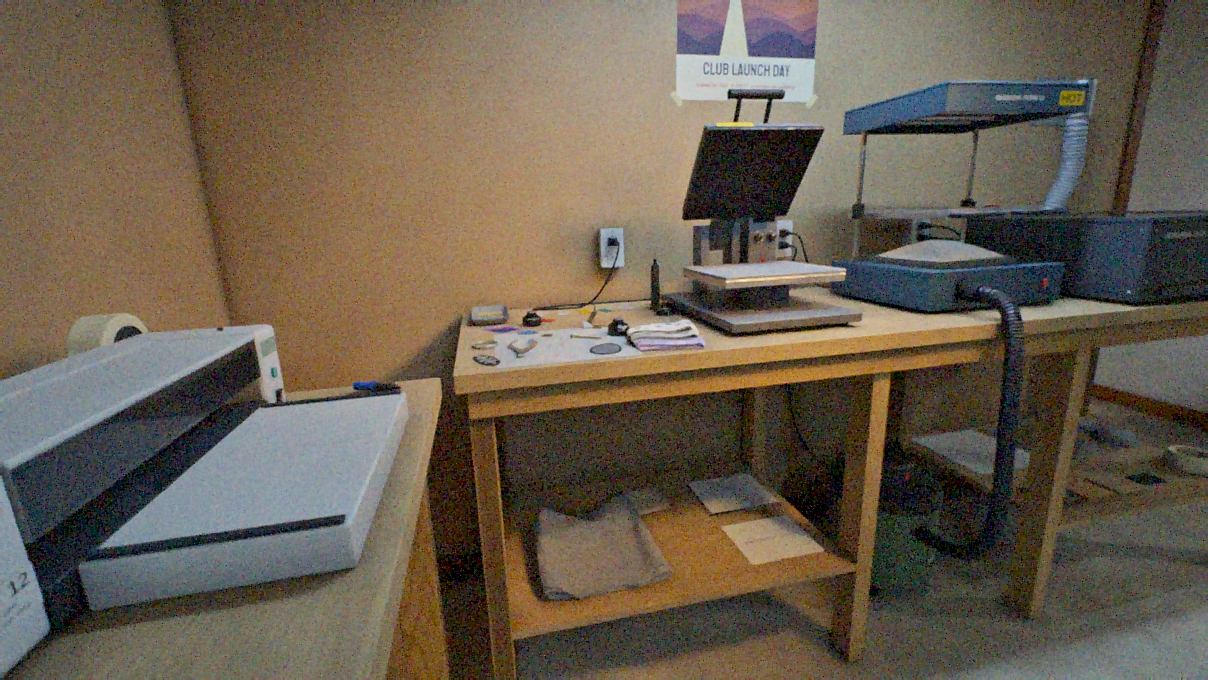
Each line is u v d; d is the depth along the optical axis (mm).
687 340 1036
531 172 1491
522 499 1621
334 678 315
